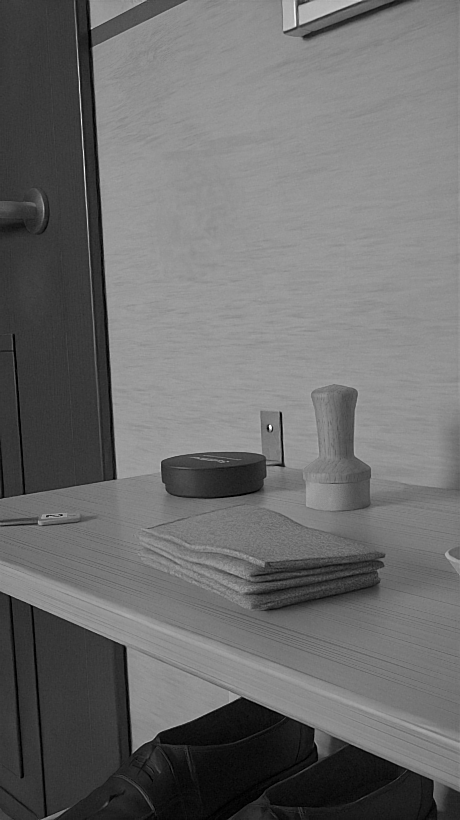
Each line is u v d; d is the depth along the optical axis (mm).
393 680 306
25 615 1184
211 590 415
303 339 750
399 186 660
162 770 633
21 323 1125
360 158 686
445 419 649
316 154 720
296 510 586
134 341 939
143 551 473
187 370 875
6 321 1155
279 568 387
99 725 1038
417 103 641
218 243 822
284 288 762
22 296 1116
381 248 679
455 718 275
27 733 1222
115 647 1001
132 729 1015
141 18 878
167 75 856
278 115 748
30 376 1120
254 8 758
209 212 827
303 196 735
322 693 305
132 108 903
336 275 716
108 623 407
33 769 1218
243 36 771
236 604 396
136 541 521
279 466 788
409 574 430
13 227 1117
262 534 444
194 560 416
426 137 638
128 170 919
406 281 664
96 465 989
